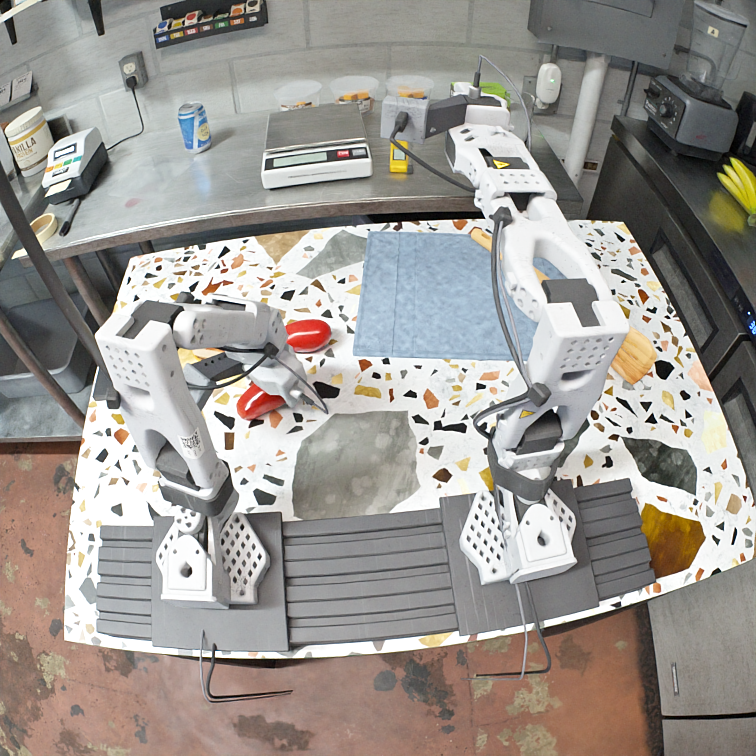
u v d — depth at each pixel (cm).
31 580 124.6
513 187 32.7
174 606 40.3
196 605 36.7
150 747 99.9
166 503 50.8
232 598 39.6
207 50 96.7
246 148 99.1
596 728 105.5
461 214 105.4
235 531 43.0
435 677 117.5
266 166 85.2
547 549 36.9
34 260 39.3
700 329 97.1
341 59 105.3
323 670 118.4
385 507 51.2
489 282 68.1
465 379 59.8
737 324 82.3
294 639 39.9
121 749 97.7
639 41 88.6
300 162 85.5
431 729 109.0
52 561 129.4
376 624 40.8
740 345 80.9
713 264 86.4
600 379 30.2
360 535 46.2
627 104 114.1
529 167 35.5
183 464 34.5
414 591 42.6
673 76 95.9
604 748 101.5
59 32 77.5
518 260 29.7
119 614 40.4
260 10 83.9
